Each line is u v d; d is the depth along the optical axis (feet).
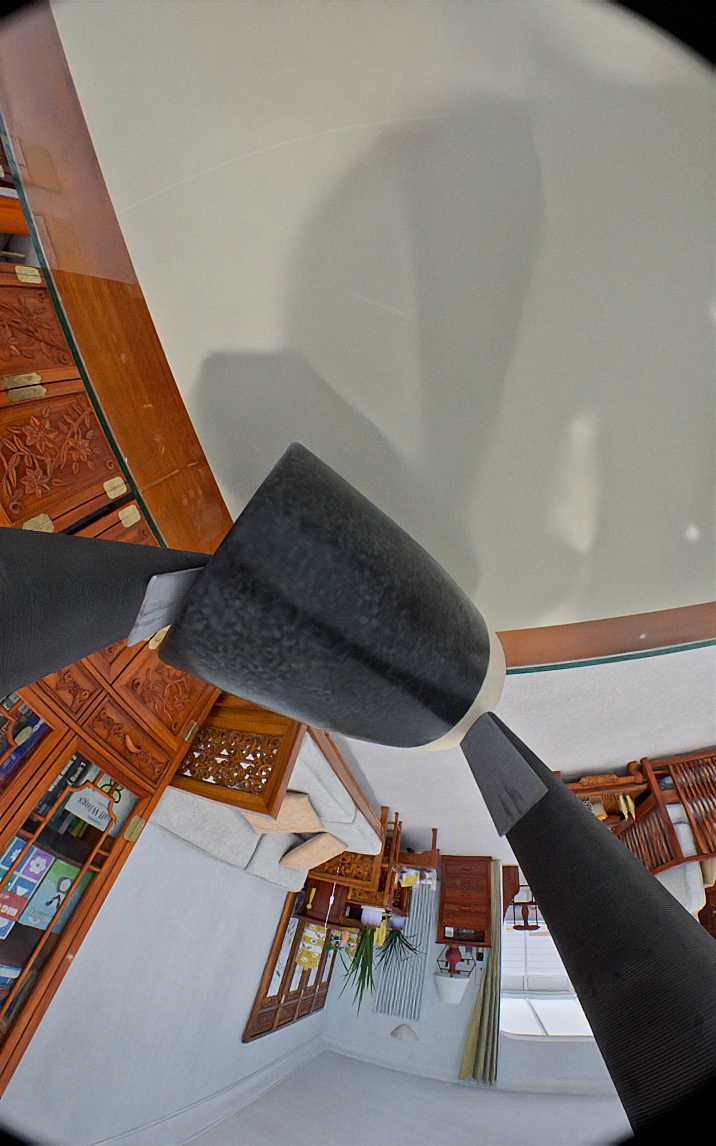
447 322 0.259
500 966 6.639
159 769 3.087
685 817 3.256
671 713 3.644
